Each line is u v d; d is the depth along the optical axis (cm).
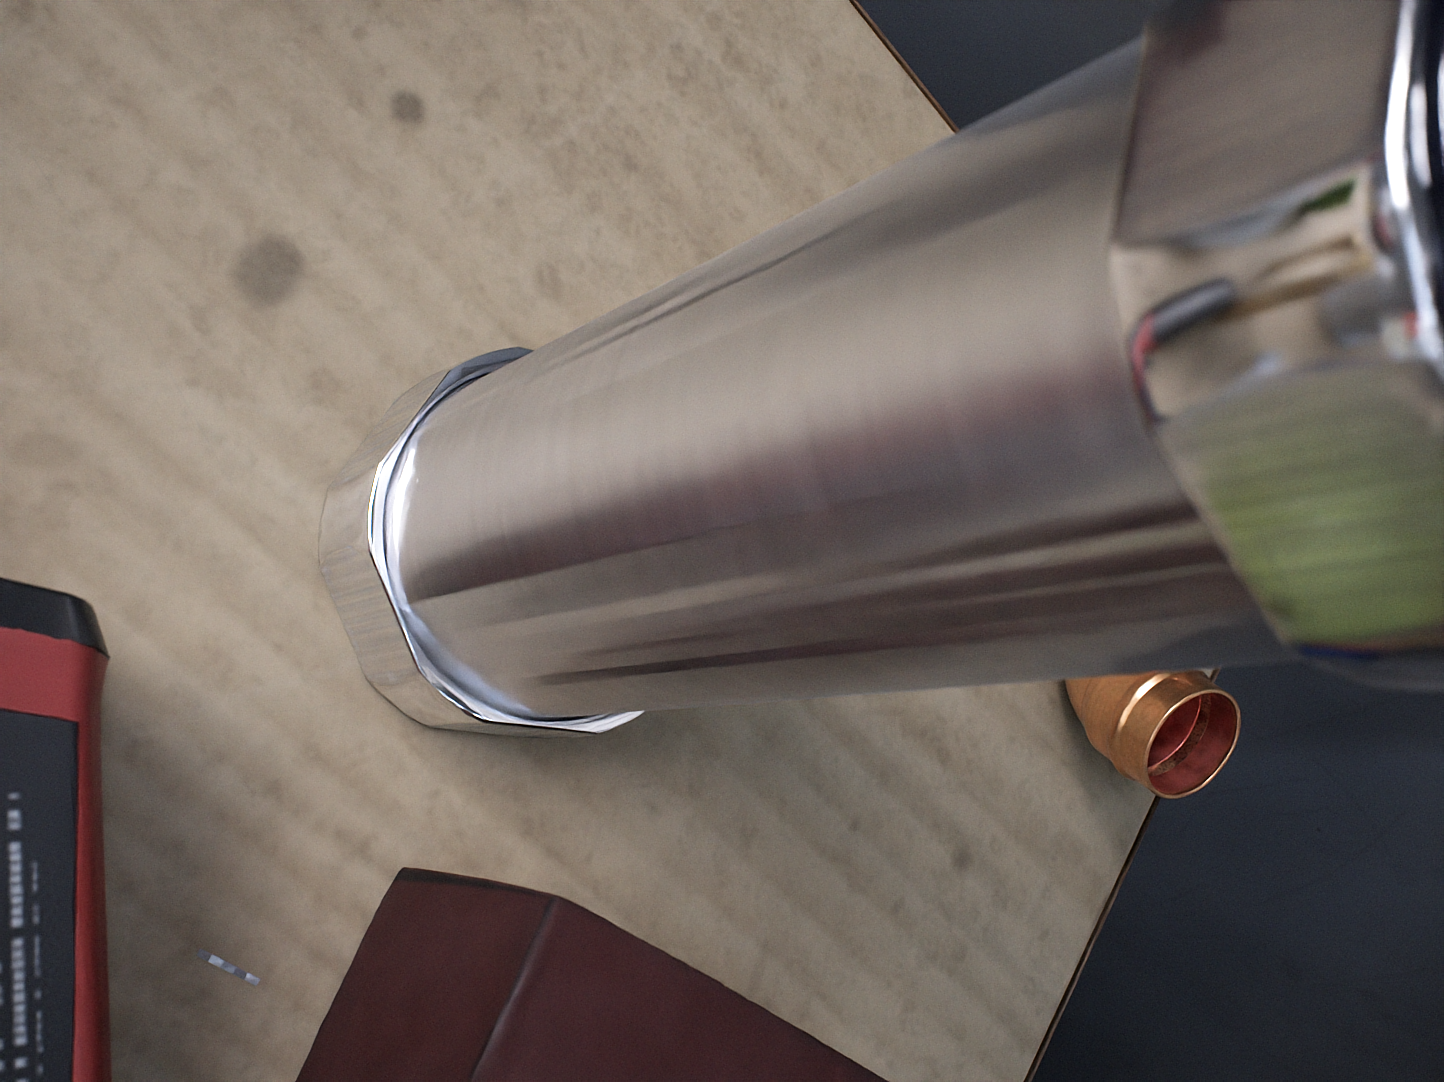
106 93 22.4
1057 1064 87.2
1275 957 62.8
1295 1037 67.6
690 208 28.1
